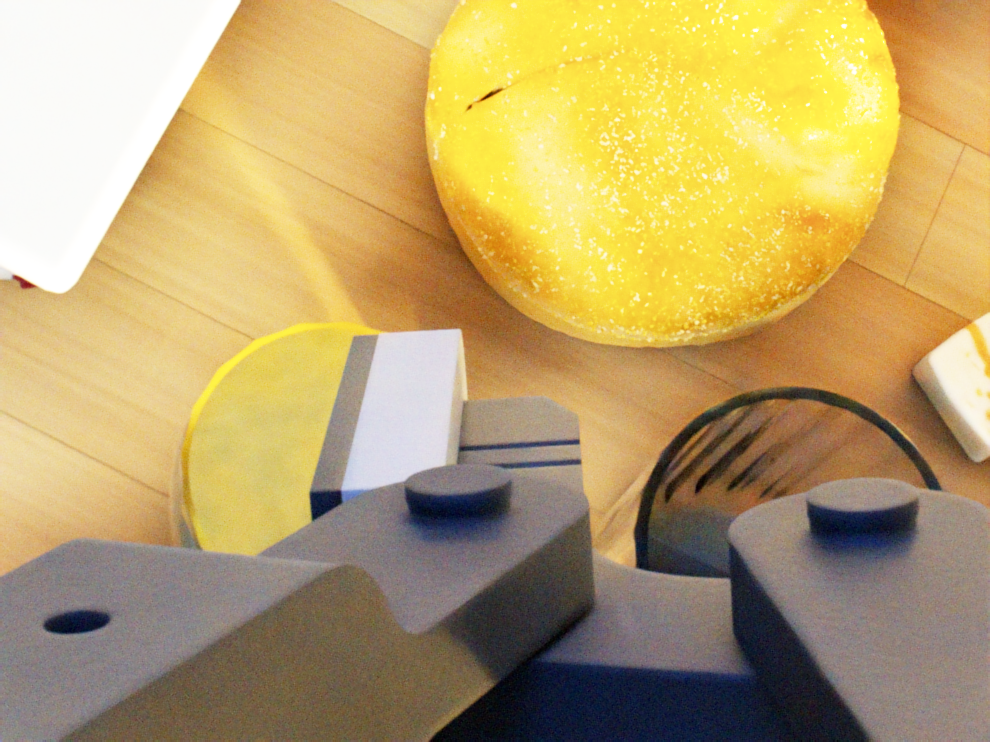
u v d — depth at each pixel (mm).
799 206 587
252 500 501
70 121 467
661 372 617
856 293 633
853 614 102
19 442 581
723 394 618
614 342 610
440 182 607
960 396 610
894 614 101
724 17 594
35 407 585
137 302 597
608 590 121
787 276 588
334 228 612
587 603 117
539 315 604
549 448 145
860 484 114
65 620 91
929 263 640
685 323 585
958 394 610
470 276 615
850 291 633
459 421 150
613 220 577
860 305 633
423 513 116
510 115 581
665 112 585
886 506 111
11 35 470
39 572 96
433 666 103
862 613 102
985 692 93
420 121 625
